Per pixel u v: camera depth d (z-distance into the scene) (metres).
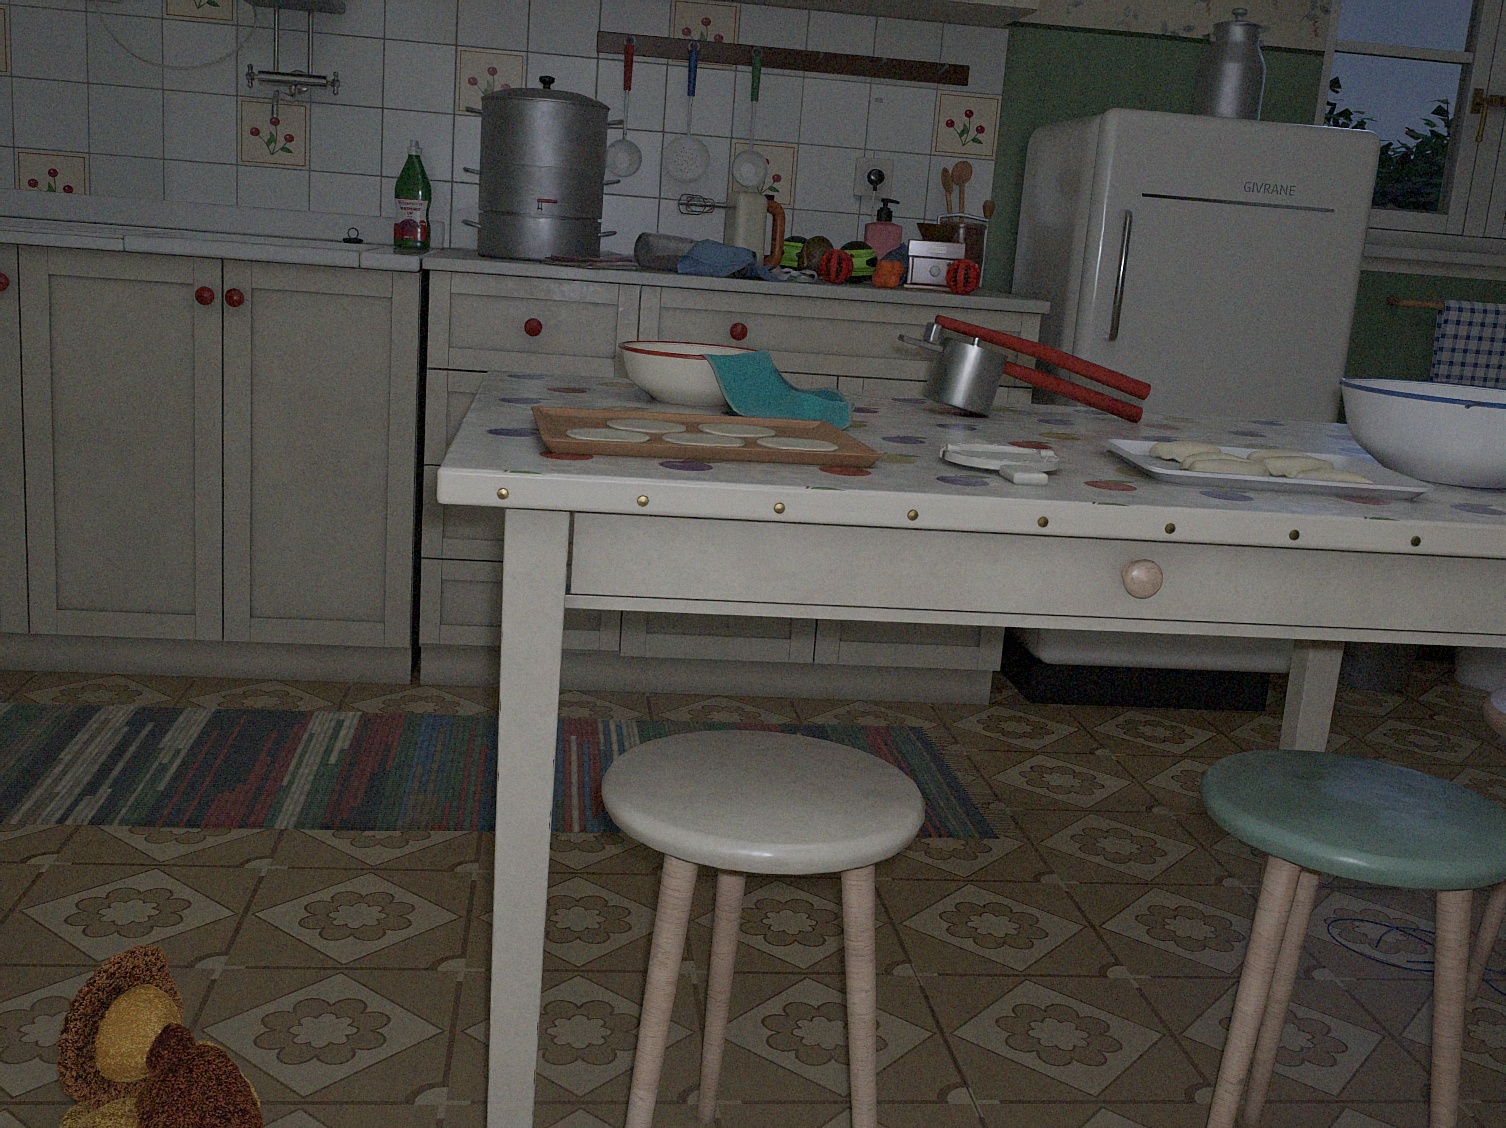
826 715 3.078
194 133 3.255
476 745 2.743
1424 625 1.379
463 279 2.856
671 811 1.338
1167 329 3.017
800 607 1.307
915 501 1.226
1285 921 1.464
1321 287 3.036
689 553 1.281
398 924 2.051
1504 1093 1.840
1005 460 1.355
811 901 2.219
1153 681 3.288
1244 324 3.034
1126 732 3.118
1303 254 3.016
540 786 1.299
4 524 2.855
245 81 3.244
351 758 2.631
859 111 3.412
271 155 3.283
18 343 2.785
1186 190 2.959
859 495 1.219
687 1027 1.846
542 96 2.928
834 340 2.974
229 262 2.798
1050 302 2.991
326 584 2.961
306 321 2.846
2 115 3.201
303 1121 1.600
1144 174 2.942
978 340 1.807
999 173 3.488
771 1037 1.838
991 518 1.237
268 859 2.219
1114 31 3.447
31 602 2.893
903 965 2.046
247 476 2.889
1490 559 1.373
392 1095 1.659
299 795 2.453
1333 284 3.038
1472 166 3.756
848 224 3.467
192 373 2.842
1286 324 3.045
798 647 3.099
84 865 2.154
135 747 2.604
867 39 3.379
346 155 3.302
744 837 1.294
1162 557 1.334
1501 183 3.775
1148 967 2.095
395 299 2.849
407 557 2.961
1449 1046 1.481
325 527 2.936
